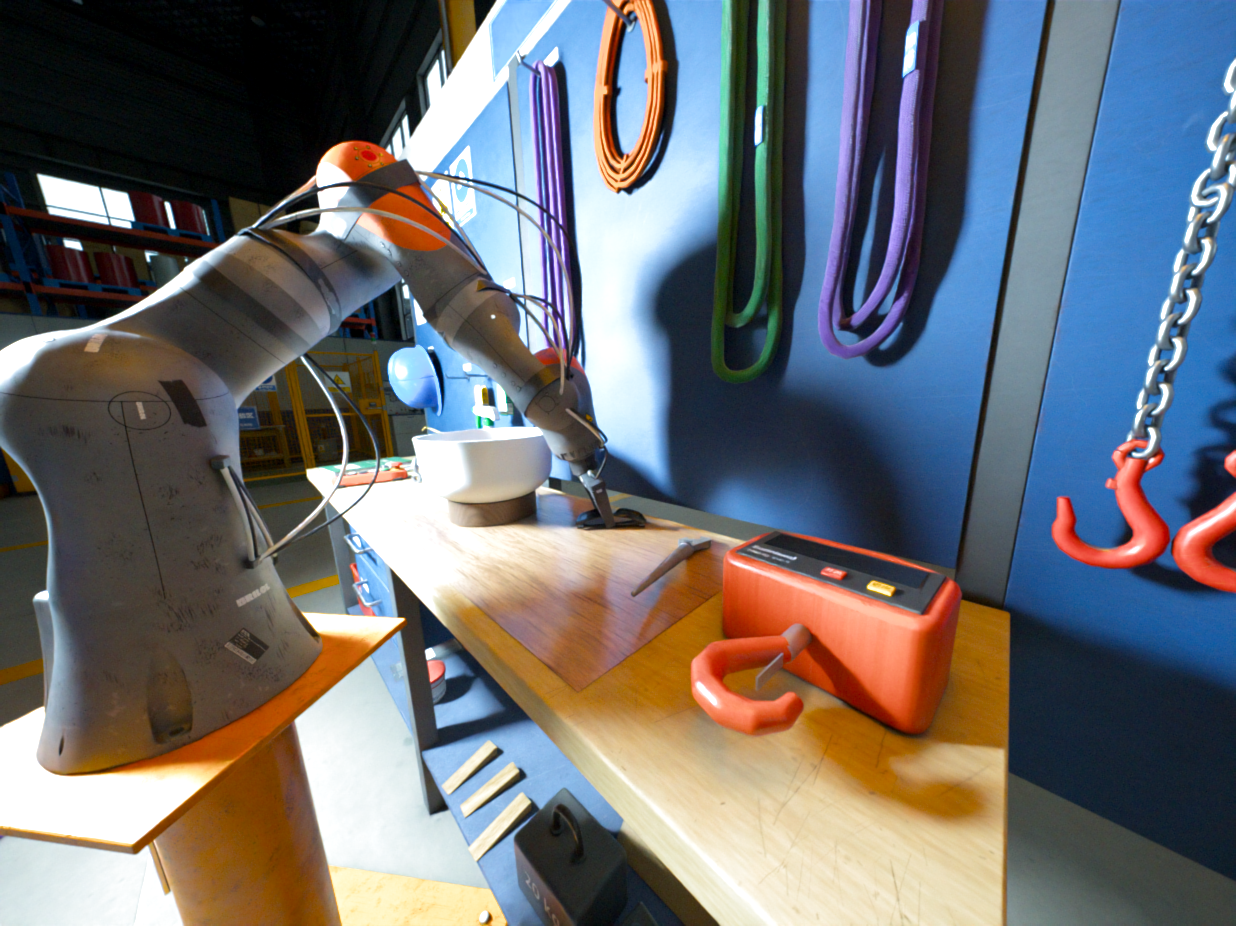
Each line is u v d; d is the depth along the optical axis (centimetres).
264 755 51.1
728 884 21.5
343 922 83.0
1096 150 37.5
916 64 42.1
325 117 1741.4
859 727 30.9
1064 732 45.7
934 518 51.1
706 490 76.4
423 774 101.8
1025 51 39.6
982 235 43.8
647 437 85.4
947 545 50.6
